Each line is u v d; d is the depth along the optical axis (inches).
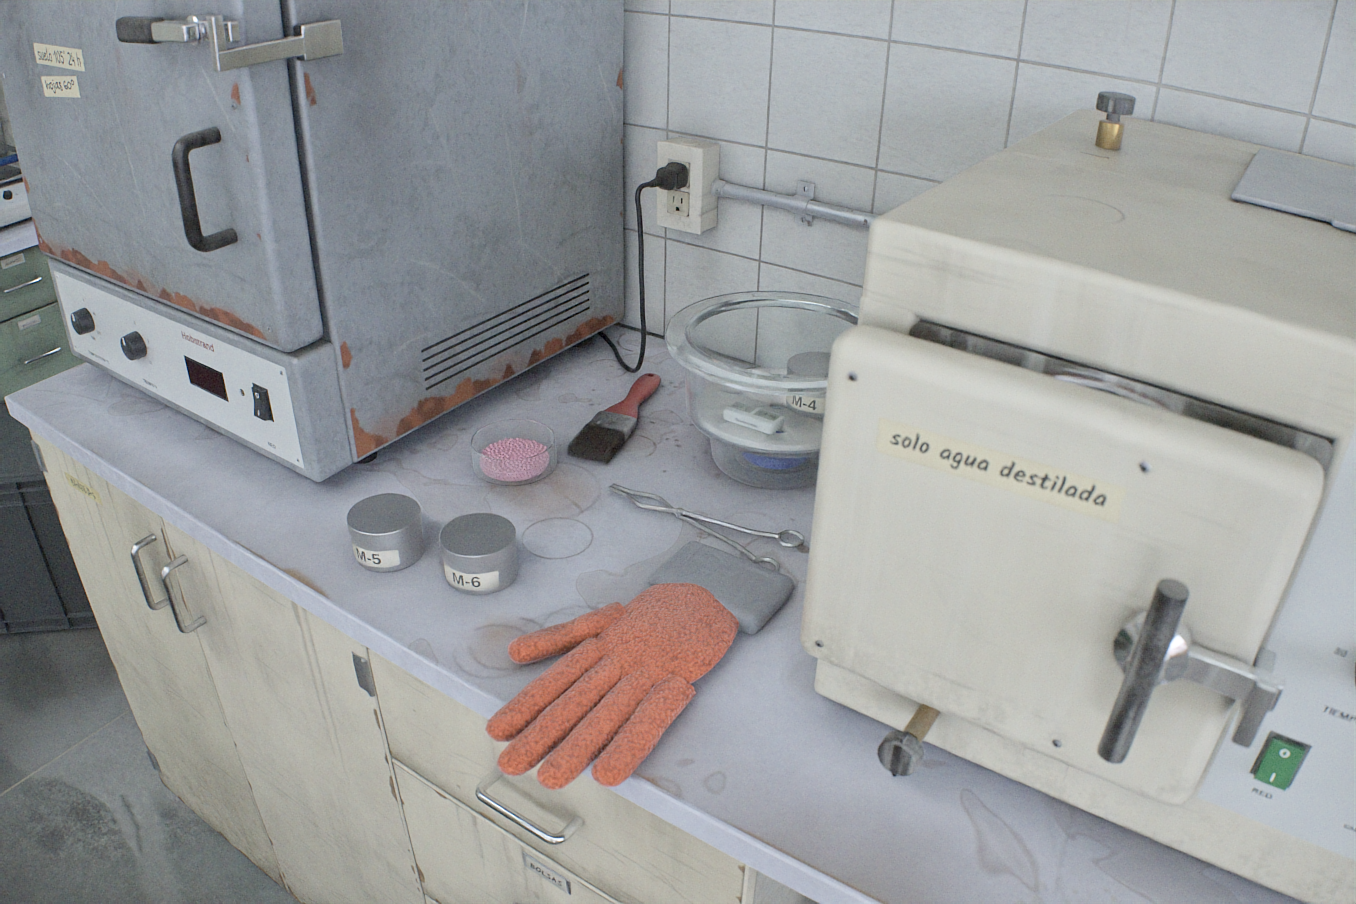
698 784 30.10
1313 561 21.07
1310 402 19.75
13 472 78.51
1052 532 22.40
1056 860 27.68
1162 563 21.14
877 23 42.77
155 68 35.22
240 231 36.31
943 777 30.43
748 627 35.58
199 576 45.44
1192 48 36.00
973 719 26.09
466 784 38.56
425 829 42.94
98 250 44.10
